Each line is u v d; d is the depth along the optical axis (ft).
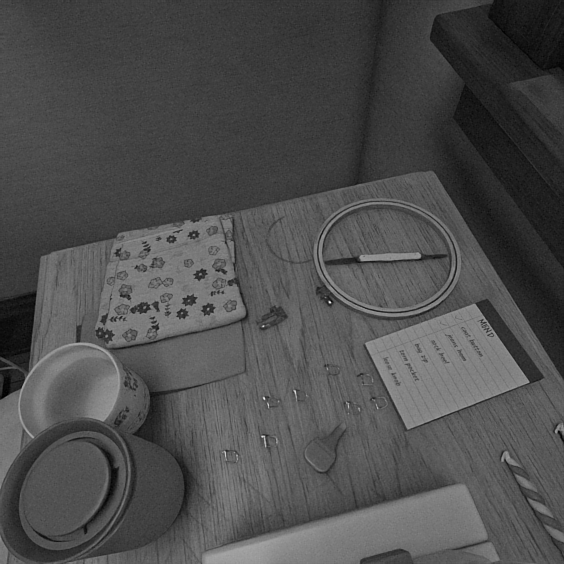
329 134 2.738
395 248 1.527
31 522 0.725
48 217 2.802
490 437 1.162
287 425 1.220
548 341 1.430
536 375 1.219
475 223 1.708
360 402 1.240
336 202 1.667
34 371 1.016
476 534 0.817
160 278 1.464
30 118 2.186
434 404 1.199
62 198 2.690
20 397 0.983
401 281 1.451
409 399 1.212
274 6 1.985
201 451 1.199
